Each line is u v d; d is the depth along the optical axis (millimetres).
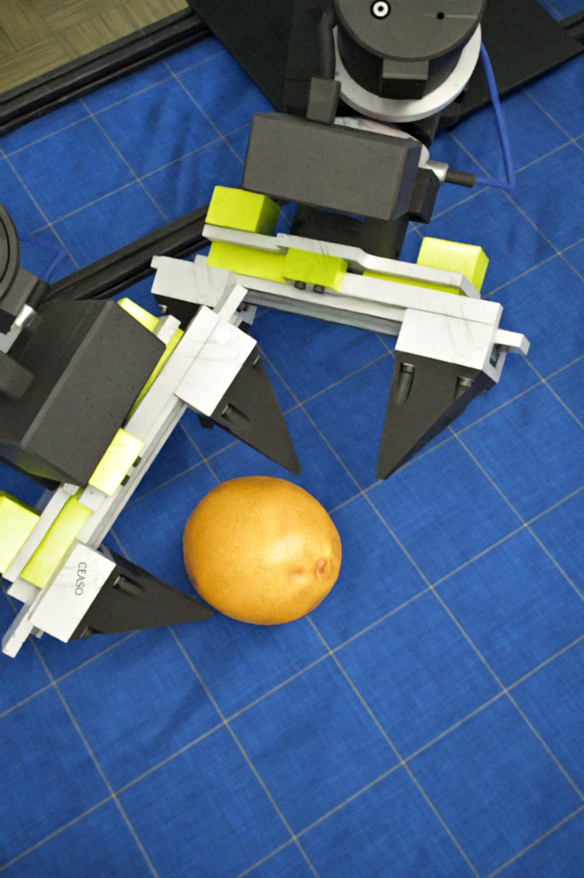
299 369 640
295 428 623
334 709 551
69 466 350
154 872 517
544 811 528
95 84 733
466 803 530
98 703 553
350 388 634
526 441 618
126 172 708
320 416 626
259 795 532
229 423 452
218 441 619
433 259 465
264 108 731
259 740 544
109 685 557
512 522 596
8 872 517
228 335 442
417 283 450
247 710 551
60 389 345
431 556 587
